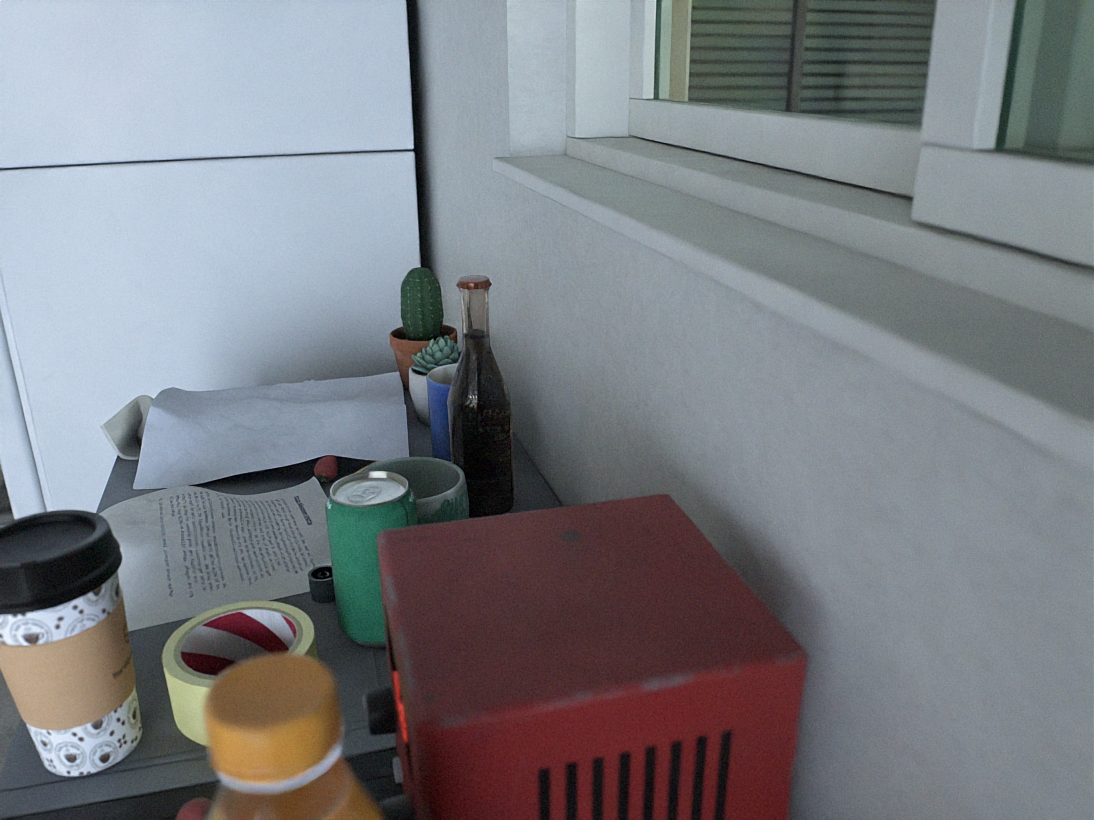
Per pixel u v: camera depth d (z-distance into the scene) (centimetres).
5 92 125.2
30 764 56.8
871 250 48.4
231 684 27.9
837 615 44.1
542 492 93.2
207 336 145.2
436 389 95.8
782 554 48.8
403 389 122.2
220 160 136.7
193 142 134.6
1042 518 30.7
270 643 65.8
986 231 41.2
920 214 45.4
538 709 37.1
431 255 159.2
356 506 64.0
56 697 52.9
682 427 60.1
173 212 137.3
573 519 51.7
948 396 31.7
